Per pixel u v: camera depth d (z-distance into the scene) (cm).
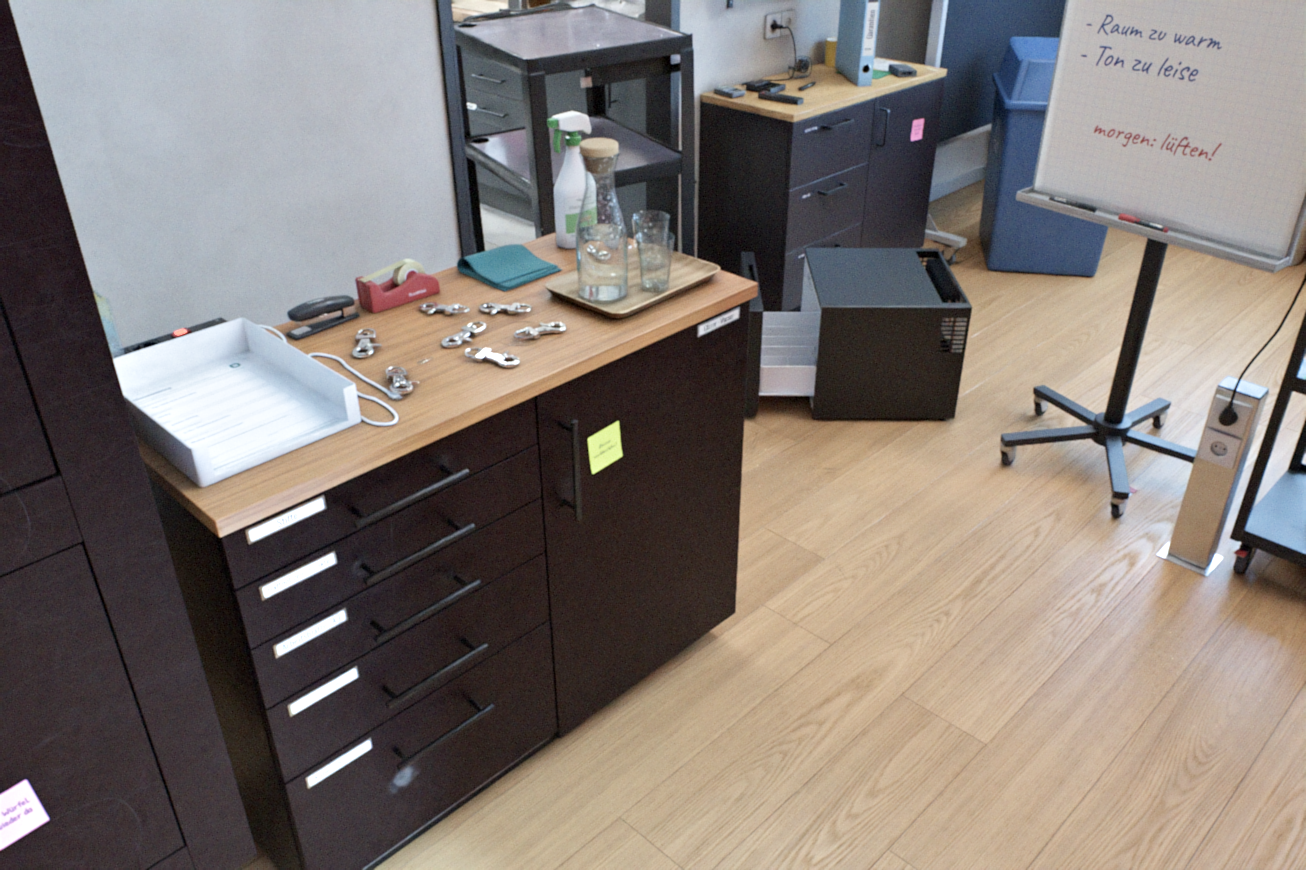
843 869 200.2
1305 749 224.9
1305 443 289.6
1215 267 452.6
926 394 336.9
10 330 115.2
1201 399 354.4
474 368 178.2
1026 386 362.6
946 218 505.8
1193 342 391.1
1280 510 278.3
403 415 164.8
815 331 362.4
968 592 269.4
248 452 154.6
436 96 304.9
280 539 151.1
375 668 173.5
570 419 185.8
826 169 381.5
